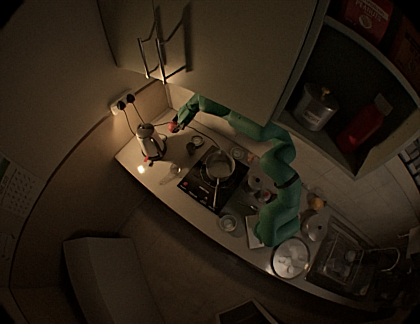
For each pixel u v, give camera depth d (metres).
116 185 1.173
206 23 0.240
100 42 0.427
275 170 0.418
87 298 0.589
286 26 0.165
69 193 0.736
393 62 0.089
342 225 0.786
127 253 1.261
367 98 0.297
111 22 0.334
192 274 1.385
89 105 0.607
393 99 0.187
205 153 0.944
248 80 0.318
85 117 0.624
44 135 0.436
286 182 0.418
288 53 0.209
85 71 0.469
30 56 0.166
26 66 0.176
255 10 0.167
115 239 1.177
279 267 0.693
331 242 0.696
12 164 0.288
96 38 0.394
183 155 1.002
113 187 1.149
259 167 0.980
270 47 0.221
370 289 0.470
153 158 0.962
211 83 0.393
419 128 0.084
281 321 1.052
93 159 0.824
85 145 0.716
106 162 0.947
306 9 0.115
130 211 1.597
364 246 0.685
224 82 0.365
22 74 0.178
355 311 0.820
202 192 0.833
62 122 0.507
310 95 0.317
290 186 0.423
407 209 0.314
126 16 0.291
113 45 0.459
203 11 0.214
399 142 0.160
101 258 0.860
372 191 0.511
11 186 0.297
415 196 0.248
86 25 0.300
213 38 0.269
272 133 0.447
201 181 0.861
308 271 0.664
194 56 0.342
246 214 0.841
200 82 0.413
